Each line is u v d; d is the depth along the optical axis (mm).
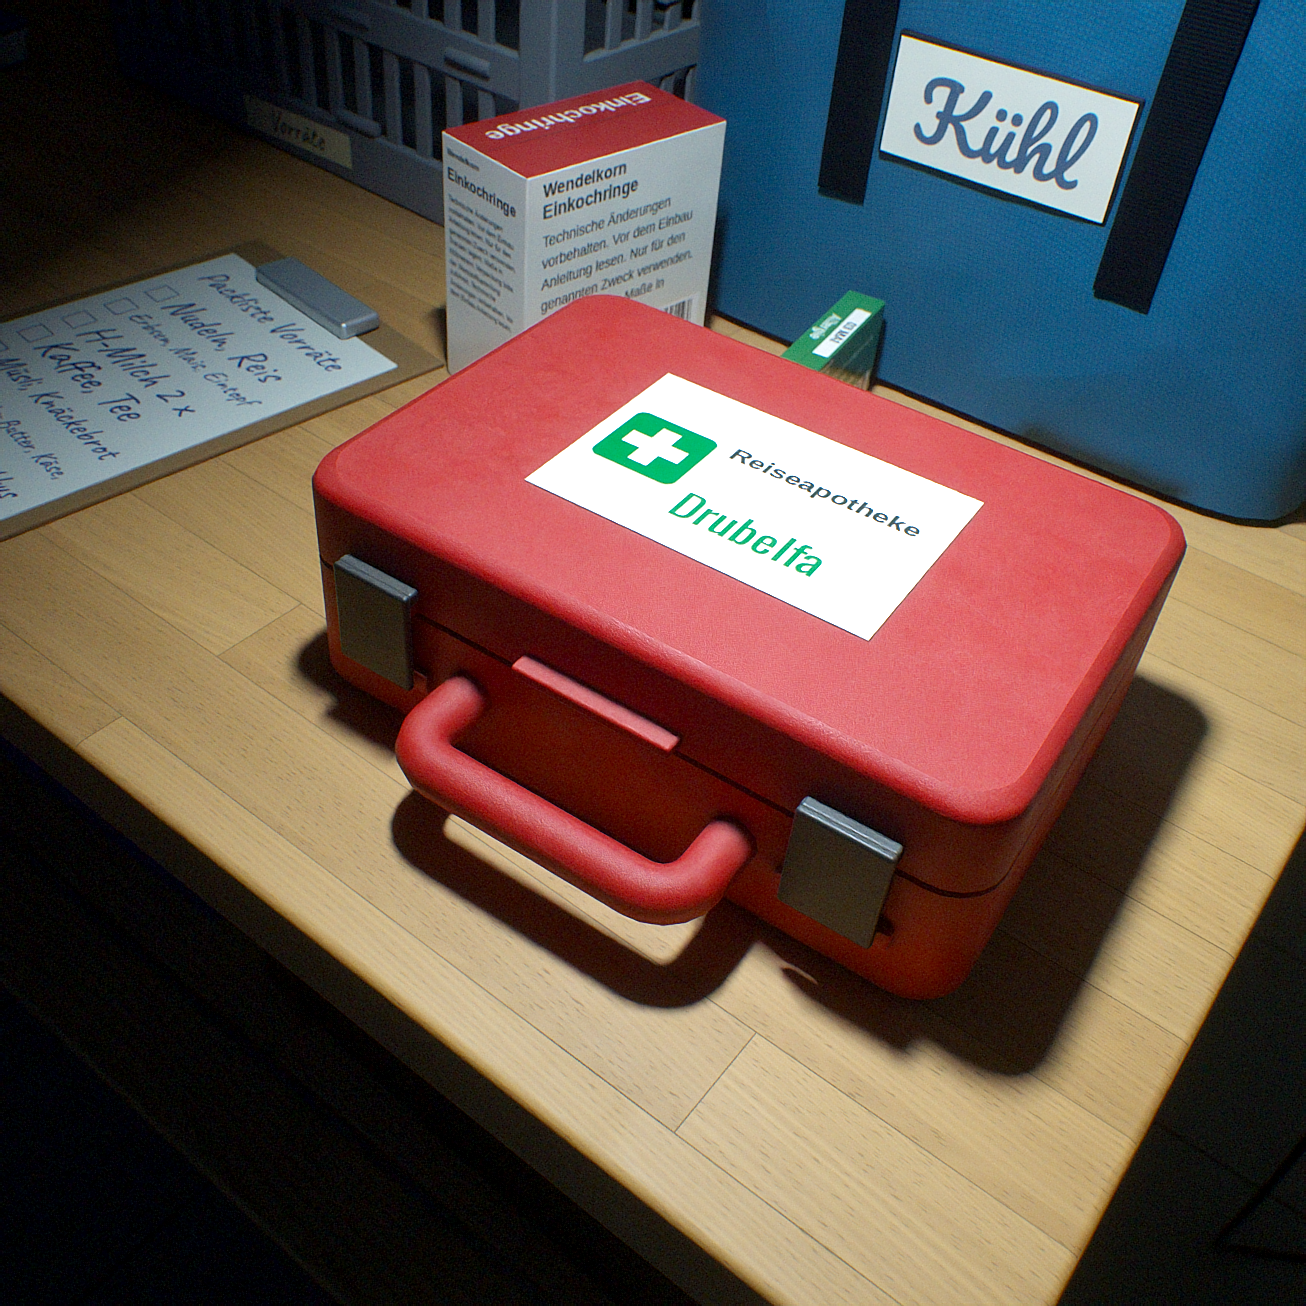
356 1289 968
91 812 1241
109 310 686
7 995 1367
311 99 817
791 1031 409
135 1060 1087
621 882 396
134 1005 1123
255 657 512
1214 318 572
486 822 415
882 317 663
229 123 878
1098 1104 399
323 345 677
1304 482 619
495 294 615
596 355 521
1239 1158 1337
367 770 474
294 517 578
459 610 438
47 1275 1169
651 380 510
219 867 443
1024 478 480
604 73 715
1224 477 612
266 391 642
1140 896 459
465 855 450
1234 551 612
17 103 881
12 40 919
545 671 424
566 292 616
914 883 385
